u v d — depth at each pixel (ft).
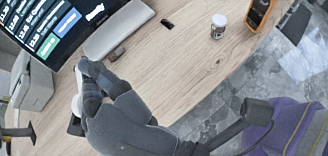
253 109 0.259
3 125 2.920
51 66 0.780
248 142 2.072
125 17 1.017
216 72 0.749
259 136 1.897
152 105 0.799
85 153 0.823
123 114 0.317
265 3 0.521
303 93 2.169
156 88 0.825
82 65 0.353
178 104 0.758
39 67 1.050
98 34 1.054
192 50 0.833
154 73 0.859
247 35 0.753
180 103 0.756
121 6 0.808
